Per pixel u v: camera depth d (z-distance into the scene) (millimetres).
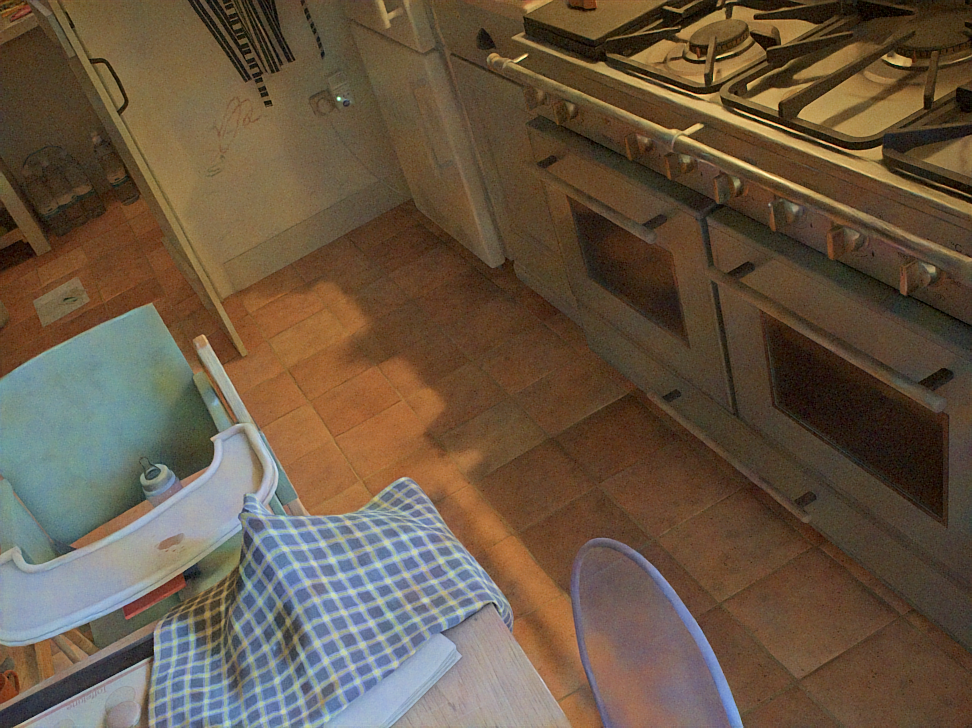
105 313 3863
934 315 1292
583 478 2331
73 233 4597
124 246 4282
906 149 1267
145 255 4146
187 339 3494
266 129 3367
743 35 1657
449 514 2399
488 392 2688
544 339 2775
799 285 1491
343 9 3263
